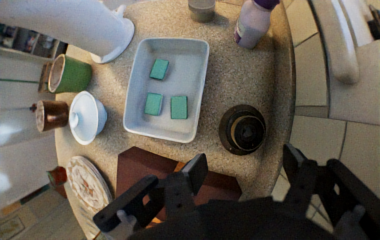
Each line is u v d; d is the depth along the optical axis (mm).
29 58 433
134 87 195
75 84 191
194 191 95
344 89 54
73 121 170
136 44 216
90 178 247
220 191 181
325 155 78
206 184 185
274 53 192
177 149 238
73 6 57
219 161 235
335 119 69
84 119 173
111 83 232
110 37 171
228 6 185
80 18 84
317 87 95
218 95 219
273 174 171
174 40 169
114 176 261
